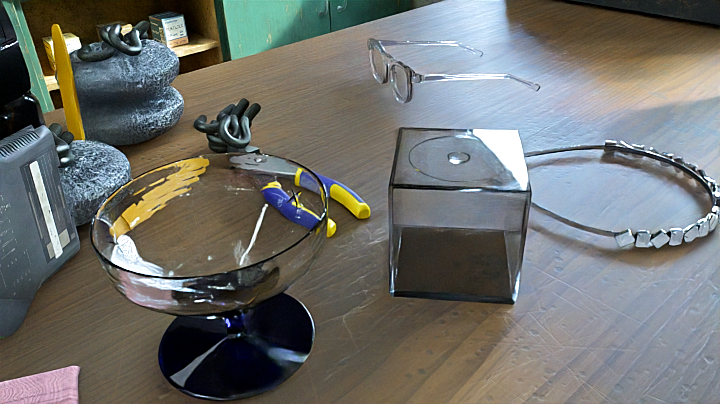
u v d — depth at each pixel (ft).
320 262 1.292
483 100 2.048
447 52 2.513
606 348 1.052
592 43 2.556
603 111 1.936
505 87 2.146
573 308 1.143
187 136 1.871
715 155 1.654
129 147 1.816
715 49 2.436
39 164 1.194
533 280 1.218
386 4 7.919
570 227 1.376
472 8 3.134
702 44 2.497
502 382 0.994
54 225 1.248
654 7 2.831
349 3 7.476
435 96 2.093
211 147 1.757
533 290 1.191
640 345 1.056
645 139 1.753
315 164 1.683
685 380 0.986
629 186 1.526
